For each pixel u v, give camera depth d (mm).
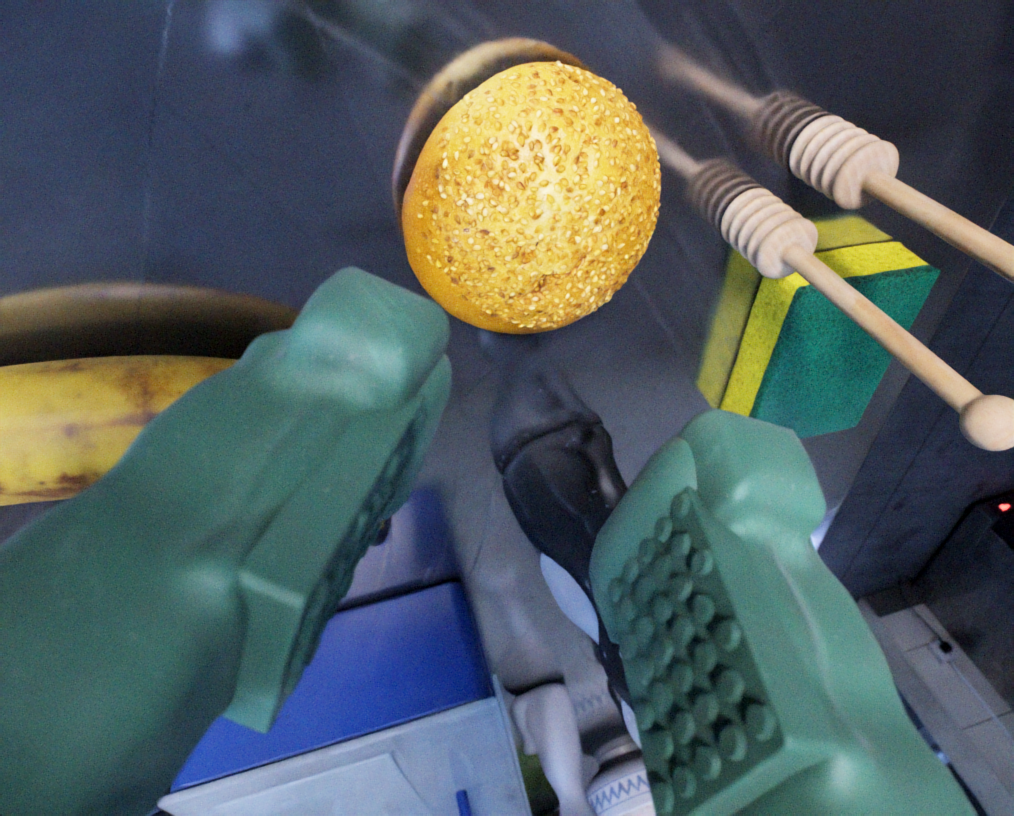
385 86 155
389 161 168
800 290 211
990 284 1448
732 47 171
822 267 179
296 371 63
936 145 211
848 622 66
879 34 179
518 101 144
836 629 64
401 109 160
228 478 52
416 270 174
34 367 163
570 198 149
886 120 199
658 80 172
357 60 150
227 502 51
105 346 182
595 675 447
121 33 134
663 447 78
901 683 2466
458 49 154
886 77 189
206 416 56
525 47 158
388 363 62
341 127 159
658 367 249
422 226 160
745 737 54
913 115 201
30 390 157
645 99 175
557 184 147
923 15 179
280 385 63
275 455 54
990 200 235
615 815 522
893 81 191
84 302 172
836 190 182
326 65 149
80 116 143
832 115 192
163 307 179
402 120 162
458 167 148
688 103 179
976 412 134
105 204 157
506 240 153
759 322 236
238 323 188
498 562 314
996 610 2207
